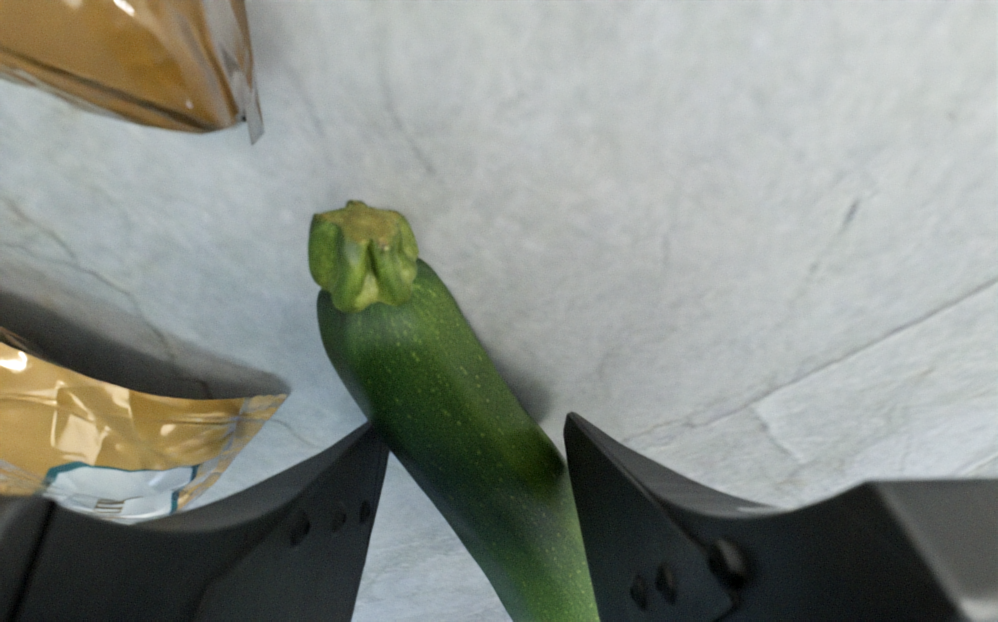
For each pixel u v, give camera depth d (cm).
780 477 18.0
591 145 10.3
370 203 11.4
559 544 13.9
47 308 14.1
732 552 5.7
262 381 15.8
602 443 11.3
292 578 7.7
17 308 14.2
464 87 9.7
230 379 15.8
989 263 11.7
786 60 9.1
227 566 5.9
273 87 9.8
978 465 17.0
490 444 12.0
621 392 15.4
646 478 9.0
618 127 10.0
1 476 13.0
